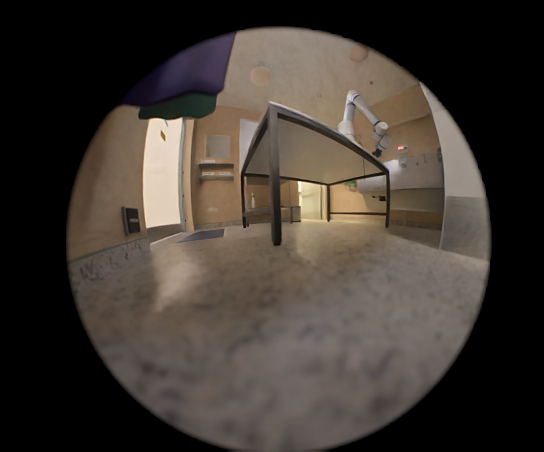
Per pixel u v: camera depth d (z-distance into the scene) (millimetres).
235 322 168
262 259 457
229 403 58
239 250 589
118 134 218
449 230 299
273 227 632
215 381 78
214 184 2035
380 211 2041
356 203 2544
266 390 75
